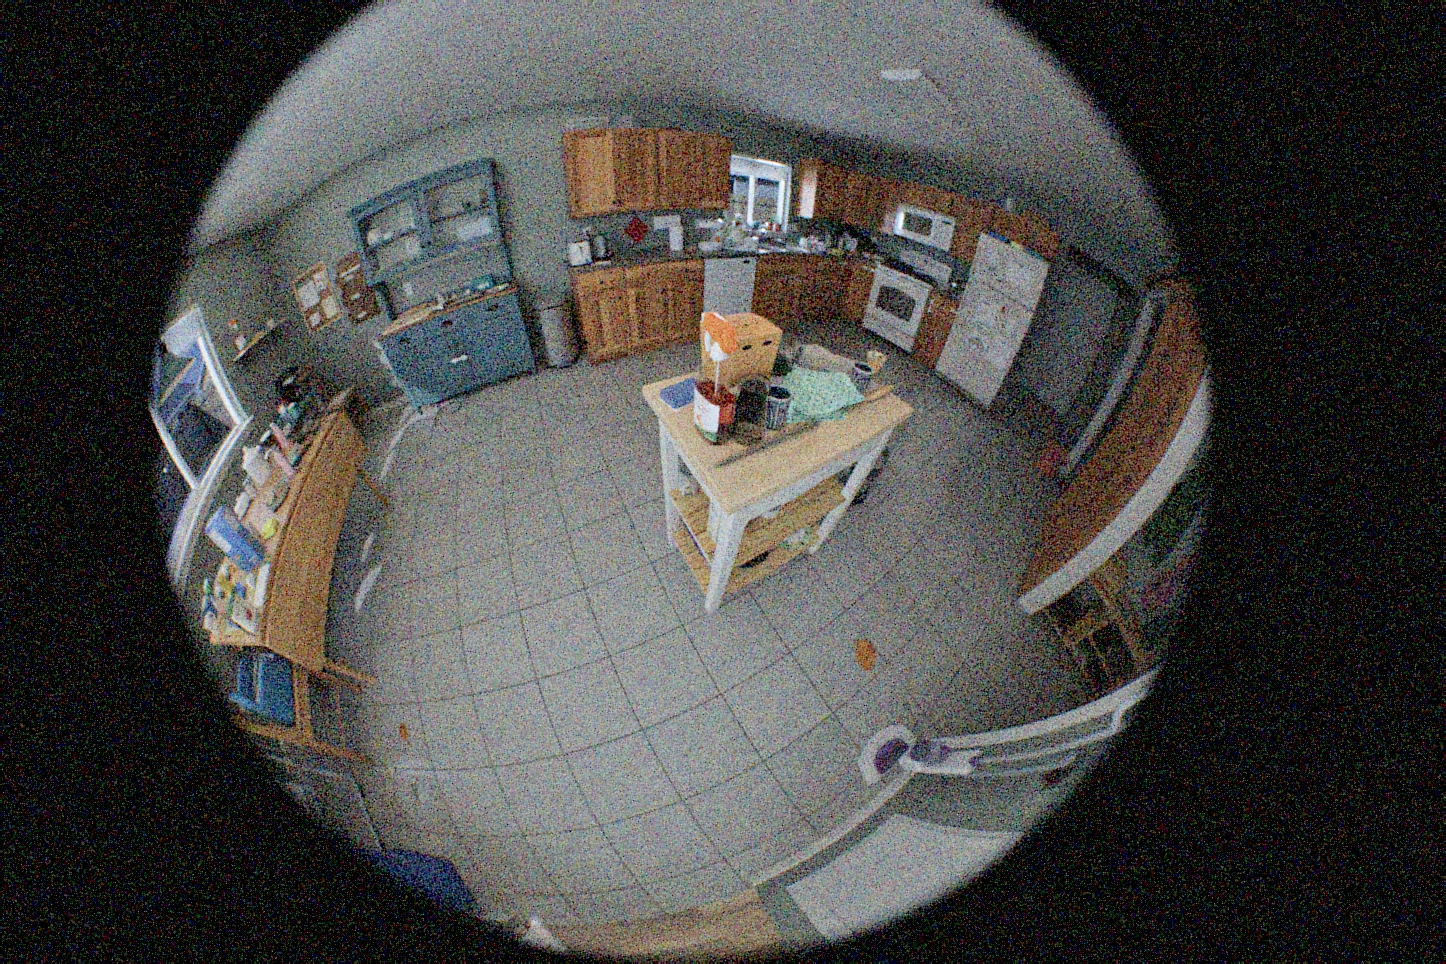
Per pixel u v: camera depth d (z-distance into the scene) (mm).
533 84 1048
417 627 985
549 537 1455
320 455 865
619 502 1632
